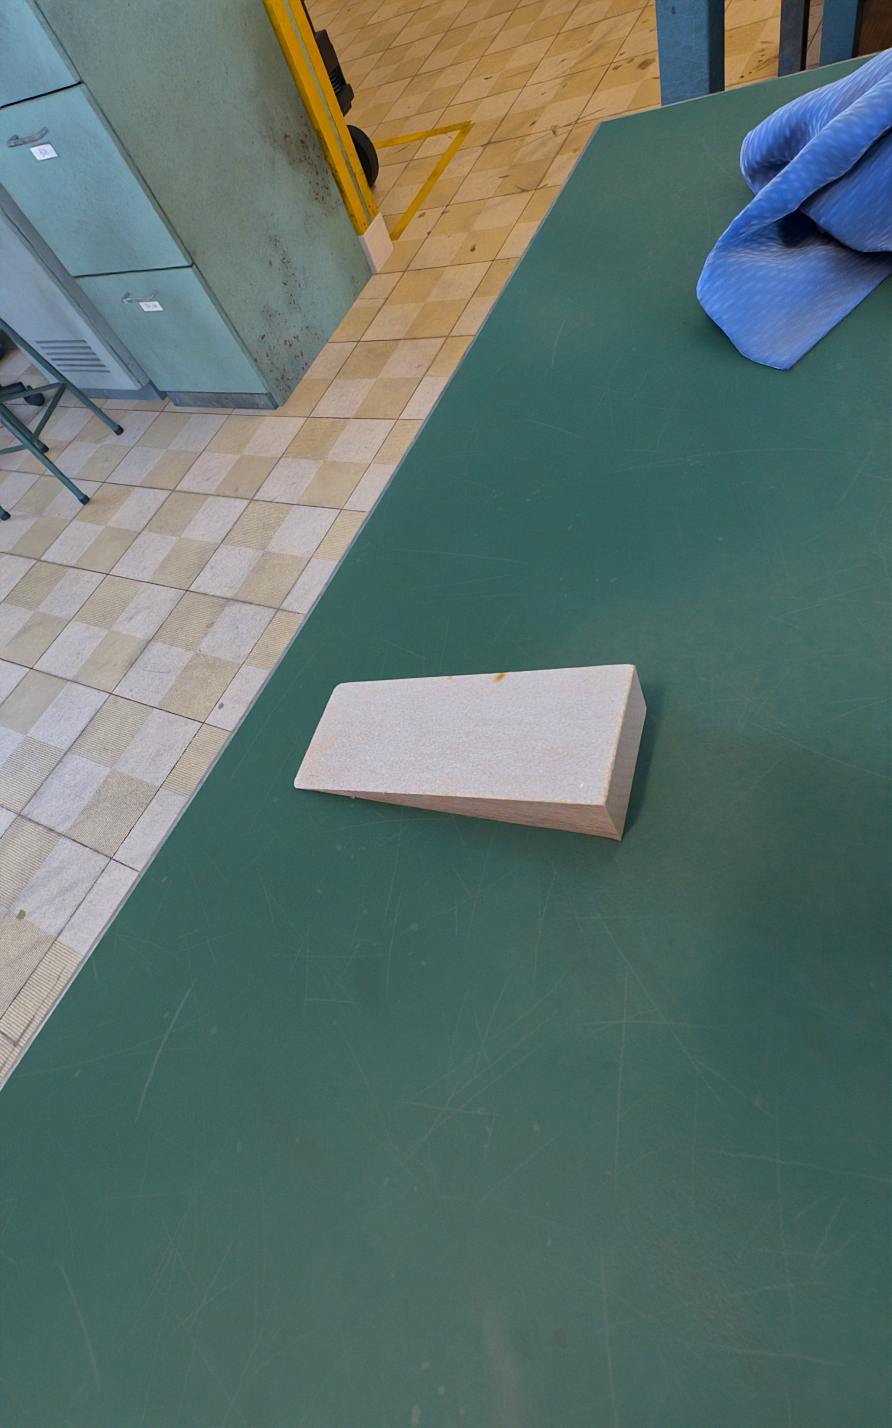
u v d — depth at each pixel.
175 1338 0.180
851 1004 0.166
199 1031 0.218
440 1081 0.187
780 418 0.265
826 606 0.219
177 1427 0.171
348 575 0.306
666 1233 0.157
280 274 1.934
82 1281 0.194
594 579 0.256
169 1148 0.203
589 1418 0.147
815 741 0.199
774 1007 0.170
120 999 0.234
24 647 1.826
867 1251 0.146
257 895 0.236
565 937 0.194
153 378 2.157
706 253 0.331
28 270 1.963
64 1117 0.219
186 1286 0.184
